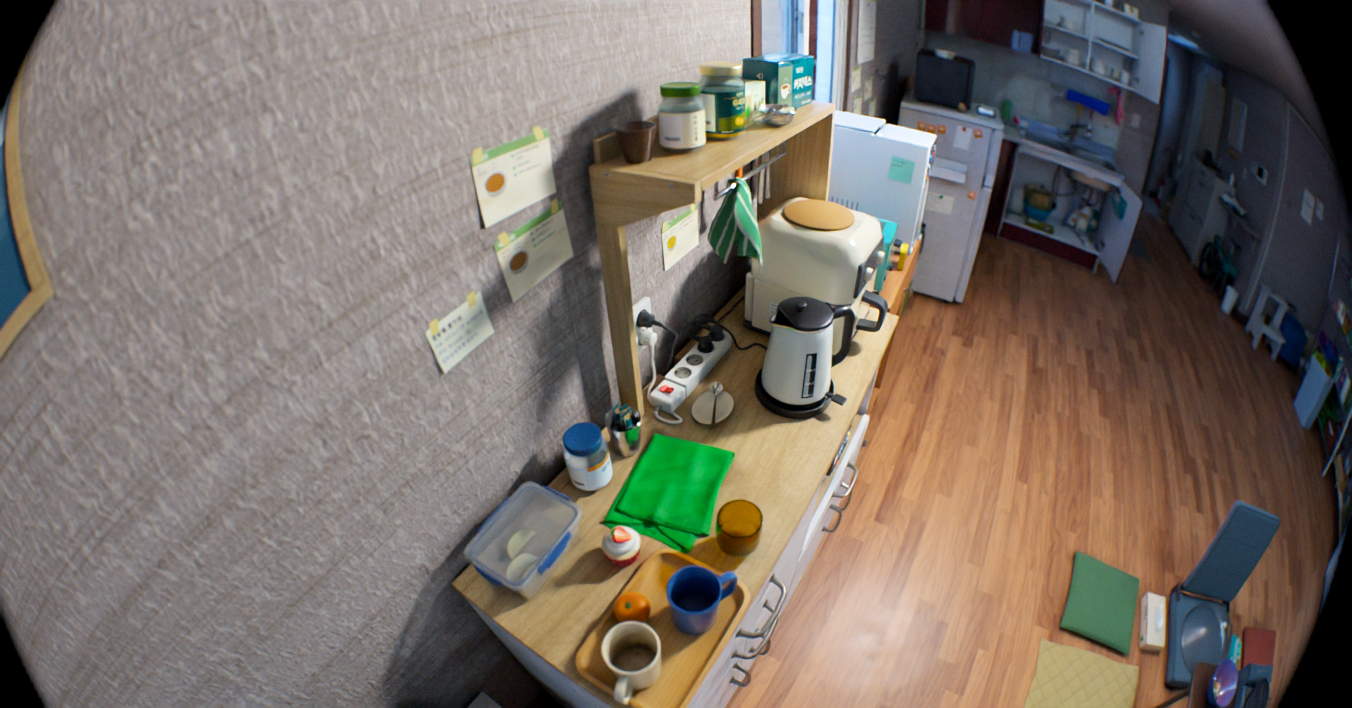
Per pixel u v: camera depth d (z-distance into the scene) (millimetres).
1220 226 2910
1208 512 1477
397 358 644
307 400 540
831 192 1664
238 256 415
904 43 2671
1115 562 1469
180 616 405
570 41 693
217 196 372
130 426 338
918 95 2352
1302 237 1620
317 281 509
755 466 1016
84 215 241
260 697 524
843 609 1565
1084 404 2152
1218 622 1006
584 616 790
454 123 592
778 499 951
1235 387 2047
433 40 514
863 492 1928
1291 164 1436
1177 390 2126
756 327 1330
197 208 357
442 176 609
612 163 810
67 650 213
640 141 765
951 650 1384
